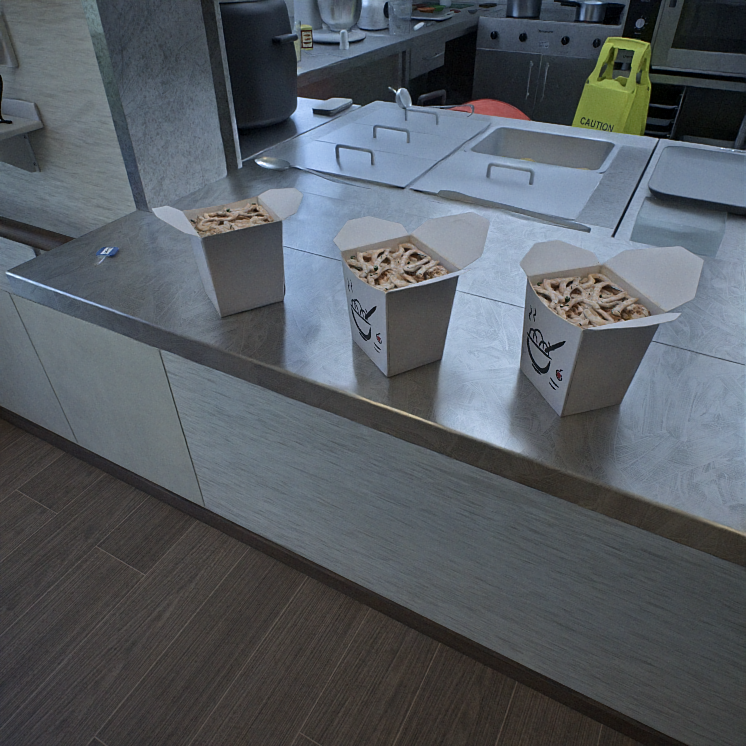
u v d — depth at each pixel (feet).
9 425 6.243
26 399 5.730
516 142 4.845
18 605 4.588
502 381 2.046
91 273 2.682
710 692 3.243
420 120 4.953
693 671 3.213
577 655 3.660
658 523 1.651
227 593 4.677
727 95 11.363
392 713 3.962
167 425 4.578
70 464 5.793
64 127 3.207
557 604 3.466
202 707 3.992
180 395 4.234
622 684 3.603
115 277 2.651
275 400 3.690
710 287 2.572
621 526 2.868
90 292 2.544
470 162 4.082
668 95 10.937
